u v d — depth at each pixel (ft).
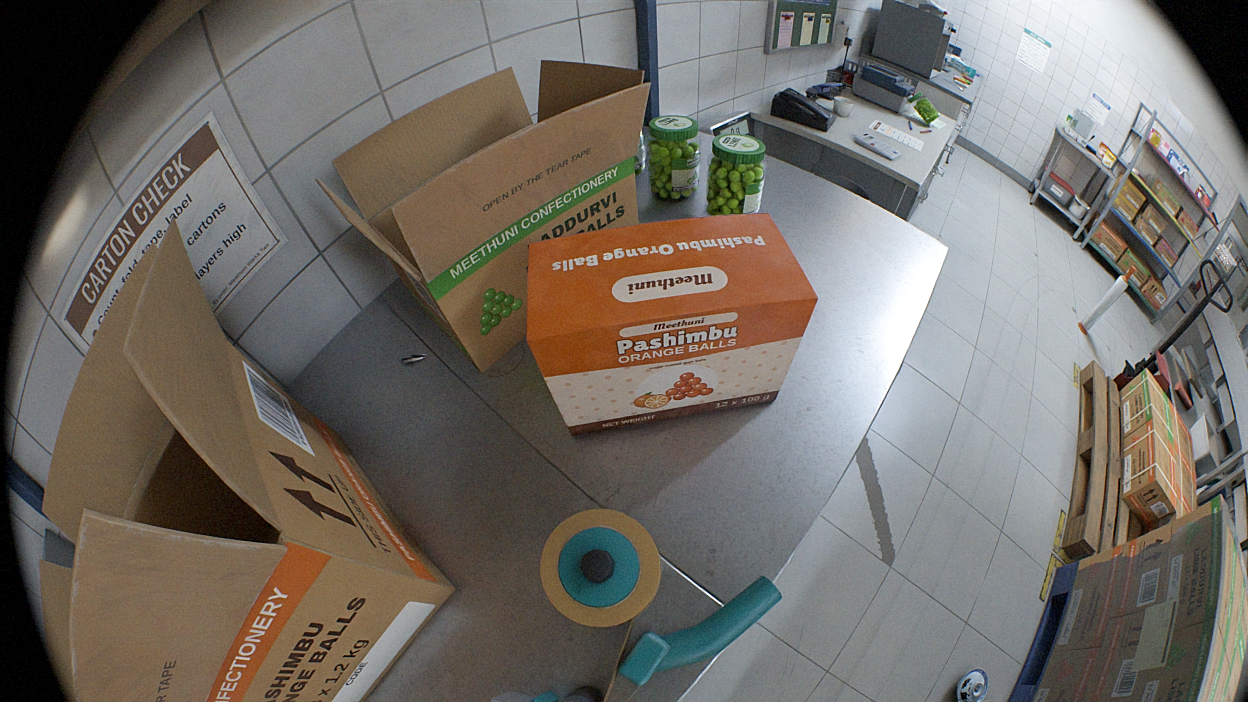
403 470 1.459
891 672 3.261
